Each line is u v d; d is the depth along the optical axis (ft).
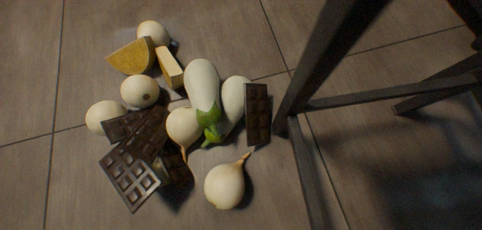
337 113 1.361
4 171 1.372
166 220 1.201
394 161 1.234
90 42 1.715
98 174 1.322
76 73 1.613
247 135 1.202
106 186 1.293
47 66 1.655
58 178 1.331
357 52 1.517
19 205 1.289
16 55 1.715
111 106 1.251
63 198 1.285
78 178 1.322
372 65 1.469
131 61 1.439
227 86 1.226
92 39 1.725
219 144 1.340
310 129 1.339
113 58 1.458
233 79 1.242
